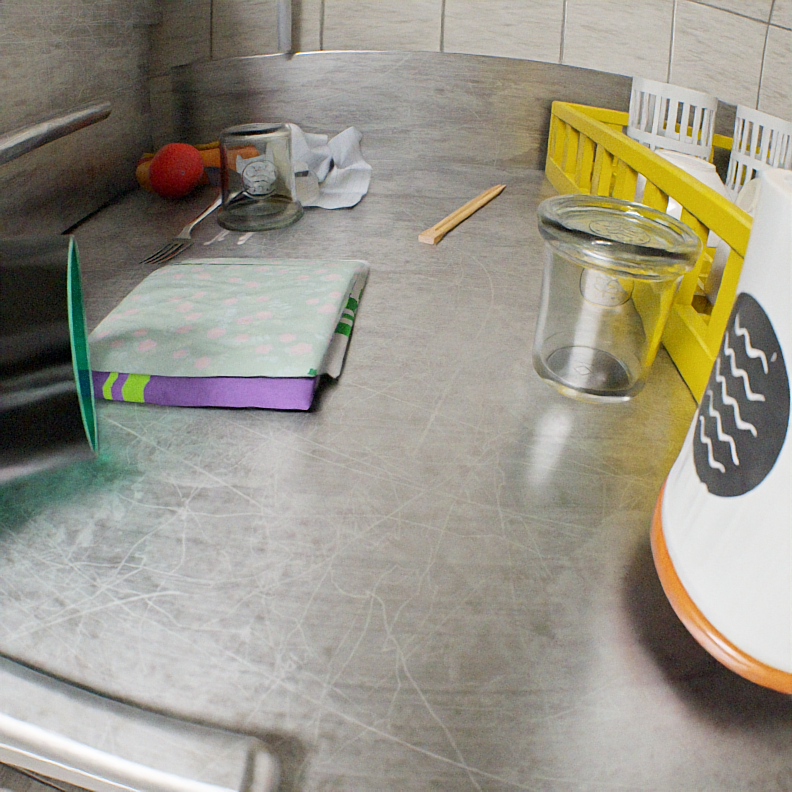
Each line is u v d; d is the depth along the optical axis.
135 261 0.397
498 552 0.187
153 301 0.302
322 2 0.568
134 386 0.248
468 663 0.151
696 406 0.260
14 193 0.366
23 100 0.340
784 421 0.103
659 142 0.508
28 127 0.321
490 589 0.174
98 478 0.207
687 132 0.584
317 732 0.131
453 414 0.251
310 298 0.304
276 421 0.243
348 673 0.148
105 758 0.098
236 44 0.600
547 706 0.138
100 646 0.144
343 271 0.335
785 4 0.489
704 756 0.116
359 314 0.326
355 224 0.461
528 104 0.626
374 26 0.586
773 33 0.515
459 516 0.201
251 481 0.212
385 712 0.137
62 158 0.429
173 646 0.149
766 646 0.114
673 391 0.271
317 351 0.258
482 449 0.232
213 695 0.137
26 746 0.098
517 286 0.367
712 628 0.131
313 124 0.657
